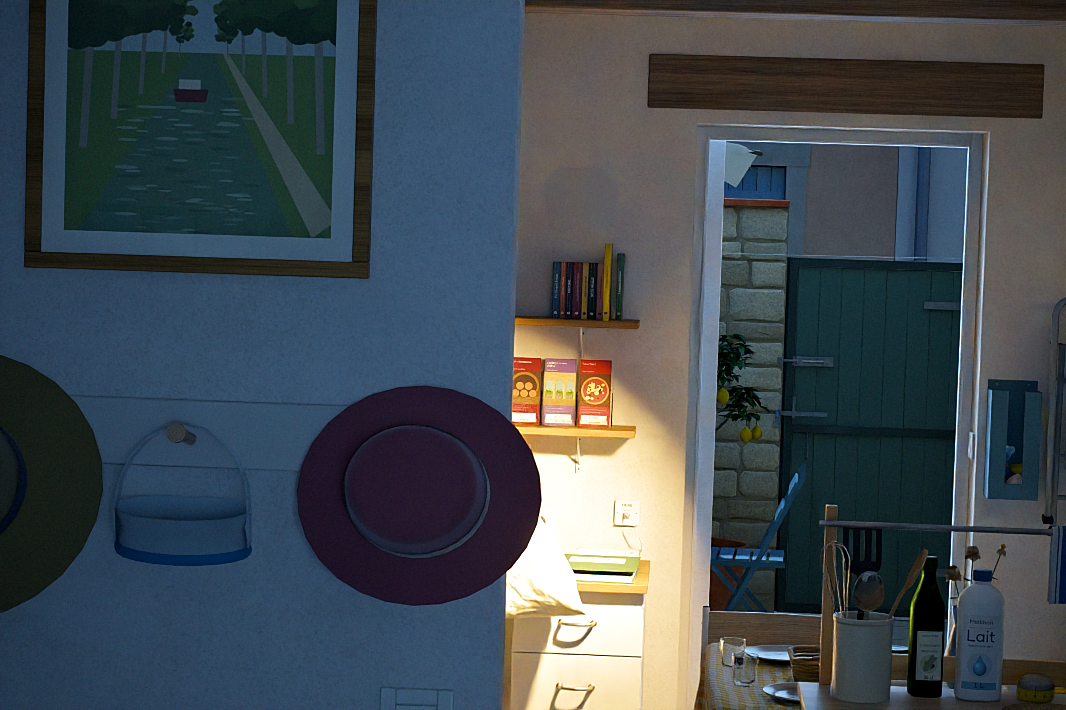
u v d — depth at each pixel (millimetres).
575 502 7384
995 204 7248
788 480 10781
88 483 2533
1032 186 7238
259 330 2562
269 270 2540
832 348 10749
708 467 7620
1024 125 7230
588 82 7314
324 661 2576
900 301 10717
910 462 10751
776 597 10845
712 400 7608
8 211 2574
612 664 6865
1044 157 7231
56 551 2518
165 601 2585
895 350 10730
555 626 6870
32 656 2598
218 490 2574
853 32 7251
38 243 2555
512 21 2526
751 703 5117
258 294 2560
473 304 2545
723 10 6282
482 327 2545
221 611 2581
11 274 2578
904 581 10781
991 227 7253
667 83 7282
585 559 7065
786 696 5165
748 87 7266
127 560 2585
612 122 7315
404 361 2553
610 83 7310
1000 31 7220
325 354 2558
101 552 2587
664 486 7363
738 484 10817
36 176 2552
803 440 10779
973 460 7353
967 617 4337
